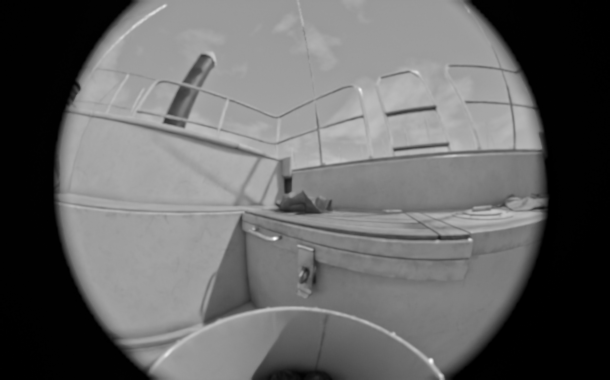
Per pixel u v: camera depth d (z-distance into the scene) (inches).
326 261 7.77
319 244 8.48
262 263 13.05
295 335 3.54
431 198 13.61
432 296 3.55
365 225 8.46
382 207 18.36
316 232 8.58
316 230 8.67
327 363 2.73
